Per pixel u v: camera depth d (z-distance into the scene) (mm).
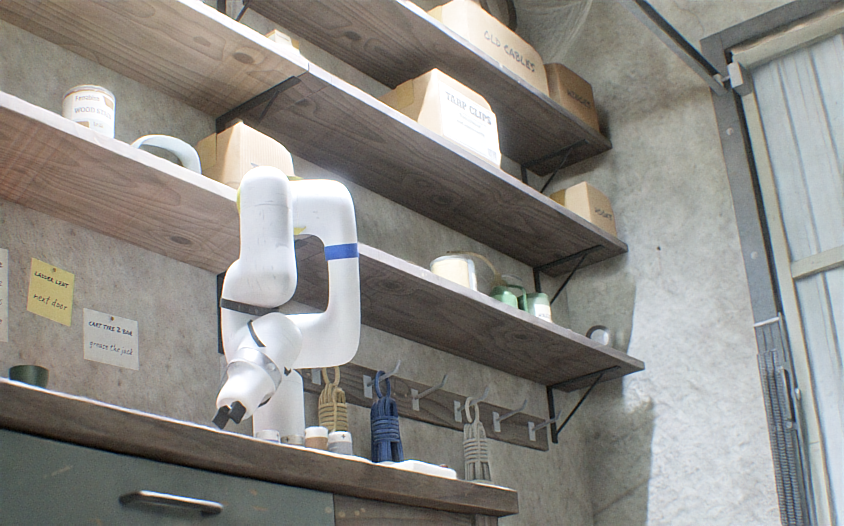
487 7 3258
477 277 2915
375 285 2276
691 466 2915
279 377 1619
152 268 2029
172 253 2049
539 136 3114
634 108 3281
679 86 3200
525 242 2987
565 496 2976
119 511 1183
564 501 2965
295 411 1741
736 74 3029
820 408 2792
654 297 3103
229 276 1690
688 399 2967
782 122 3040
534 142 3144
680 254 3081
